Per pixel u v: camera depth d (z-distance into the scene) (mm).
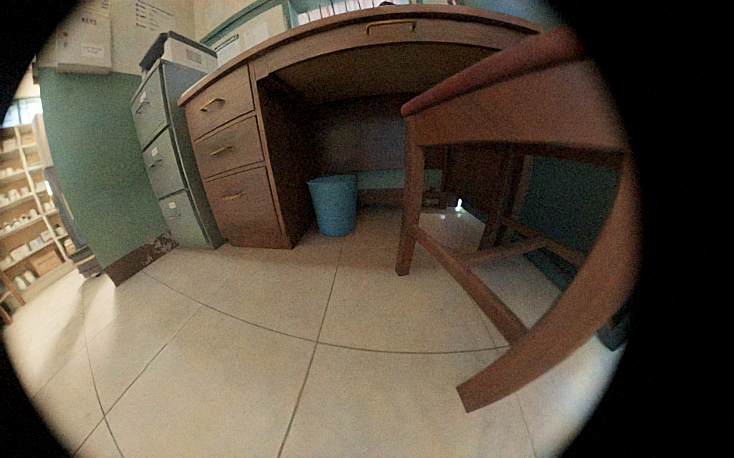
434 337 249
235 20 570
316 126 864
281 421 164
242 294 458
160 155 559
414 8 156
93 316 320
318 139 900
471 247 473
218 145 499
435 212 823
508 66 53
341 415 167
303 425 158
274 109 480
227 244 825
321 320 348
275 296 439
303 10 591
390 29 213
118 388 146
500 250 201
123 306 396
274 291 458
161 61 332
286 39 273
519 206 293
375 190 992
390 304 354
